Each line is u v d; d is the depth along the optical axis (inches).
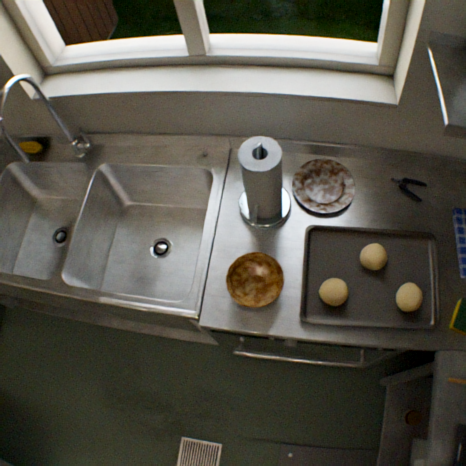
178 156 54.34
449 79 29.54
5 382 79.09
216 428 71.34
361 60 42.46
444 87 29.20
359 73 43.49
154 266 59.77
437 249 44.47
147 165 54.50
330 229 46.50
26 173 61.37
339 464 65.12
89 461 70.42
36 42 44.86
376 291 43.38
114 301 46.74
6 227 60.25
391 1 33.30
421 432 59.05
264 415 71.40
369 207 47.81
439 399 37.45
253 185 41.15
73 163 56.62
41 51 46.50
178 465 68.76
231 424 71.37
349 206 48.19
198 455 69.29
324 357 59.38
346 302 43.34
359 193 48.75
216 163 53.08
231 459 68.48
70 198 66.94
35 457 71.29
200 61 46.50
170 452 70.15
